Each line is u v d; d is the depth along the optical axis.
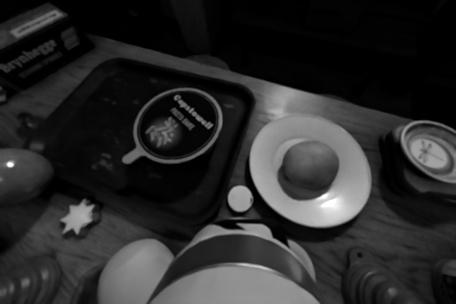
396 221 0.238
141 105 0.341
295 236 0.234
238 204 0.248
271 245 0.068
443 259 0.216
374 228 0.235
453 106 1.440
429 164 0.232
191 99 0.276
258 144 0.279
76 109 0.340
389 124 0.307
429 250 0.222
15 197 0.209
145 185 0.269
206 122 0.255
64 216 0.247
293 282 0.051
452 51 1.124
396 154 0.254
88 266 0.227
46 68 0.384
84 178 0.266
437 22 1.223
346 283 0.205
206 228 0.116
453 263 0.199
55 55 0.384
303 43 1.706
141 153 0.236
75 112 0.338
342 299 0.204
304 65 1.721
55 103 0.355
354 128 0.306
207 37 1.583
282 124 0.296
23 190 0.212
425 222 0.237
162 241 0.237
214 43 1.728
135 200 0.244
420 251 0.222
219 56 1.824
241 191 0.256
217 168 0.278
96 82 0.366
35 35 0.345
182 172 0.277
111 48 0.430
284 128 0.296
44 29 0.350
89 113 0.336
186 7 1.399
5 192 0.200
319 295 0.057
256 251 0.061
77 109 0.341
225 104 0.335
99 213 0.256
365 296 0.183
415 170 0.237
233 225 0.108
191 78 0.352
